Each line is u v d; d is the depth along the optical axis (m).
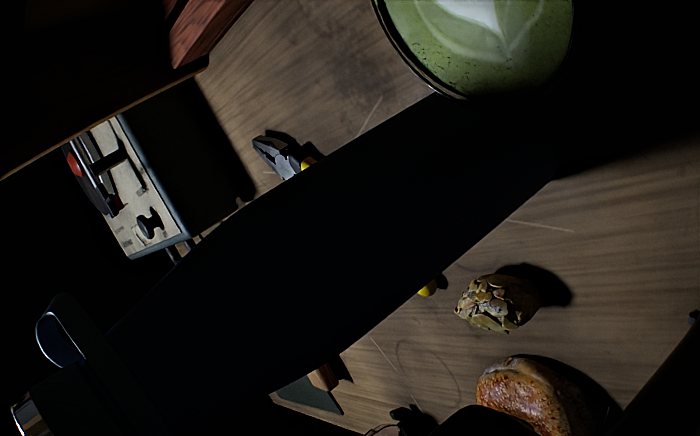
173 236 0.633
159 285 0.222
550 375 0.390
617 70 0.259
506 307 0.360
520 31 0.181
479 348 0.461
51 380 0.197
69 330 0.210
